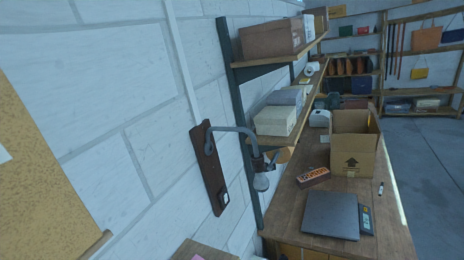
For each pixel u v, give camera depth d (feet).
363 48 12.663
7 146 0.938
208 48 2.492
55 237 1.111
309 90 4.598
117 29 1.472
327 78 13.804
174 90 2.034
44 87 1.096
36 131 1.033
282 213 4.275
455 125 10.377
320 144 6.352
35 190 1.033
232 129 2.116
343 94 13.480
